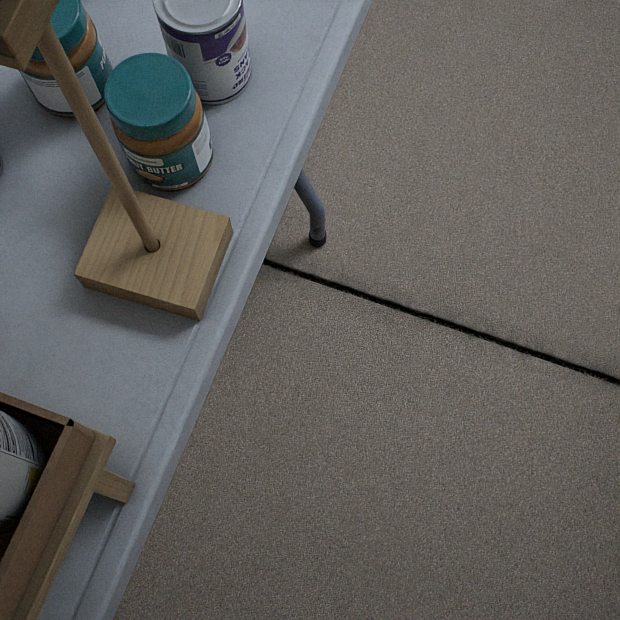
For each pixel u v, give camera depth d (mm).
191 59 721
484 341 1479
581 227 1547
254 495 1396
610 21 1693
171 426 692
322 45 812
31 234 749
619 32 1685
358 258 1532
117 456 685
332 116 1628
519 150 1600
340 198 1571
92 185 765
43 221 753
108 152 543
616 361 1464
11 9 377
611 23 1692
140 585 1351
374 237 1545
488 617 1331
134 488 676
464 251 1534
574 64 1661
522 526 1376
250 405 1445
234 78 763
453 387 1452
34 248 745
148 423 693
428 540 1370
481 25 1693
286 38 814
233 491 1398
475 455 1414
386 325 1490
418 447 1419
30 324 722
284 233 1549
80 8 691
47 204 759
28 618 505
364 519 1382
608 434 1423
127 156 719
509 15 1700
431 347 1476
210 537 1375
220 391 1454
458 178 1582
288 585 1349
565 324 1487
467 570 1354
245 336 1485
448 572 1353
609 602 1336
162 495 705
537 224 1550
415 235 1545
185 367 708
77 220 753
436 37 1685
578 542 1367
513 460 1410
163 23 693
